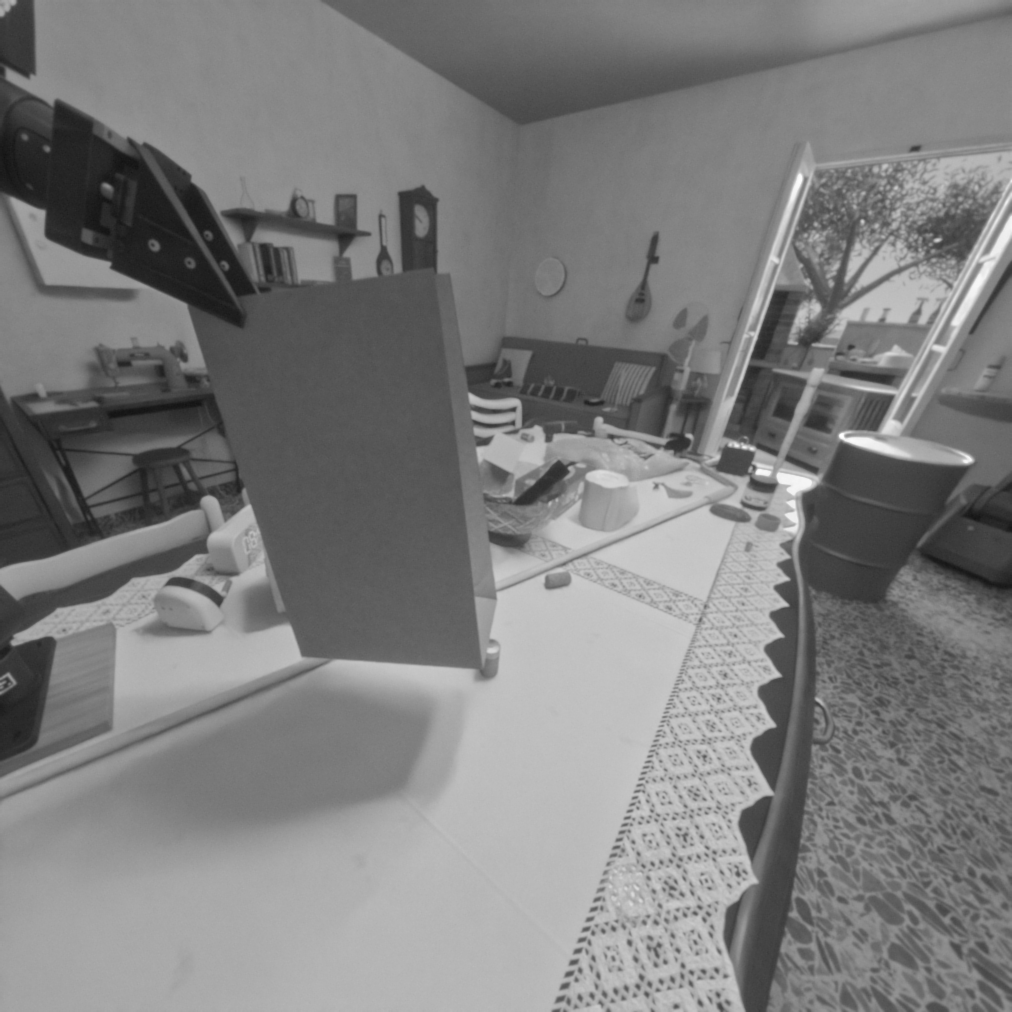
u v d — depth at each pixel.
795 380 3.759
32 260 1.749
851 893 1.001
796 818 0.435
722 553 0.858
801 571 0.811
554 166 3.748
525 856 0.374
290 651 0.574
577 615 0.667
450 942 0.322
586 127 3.489
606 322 3.944
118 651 0.561
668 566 0.806
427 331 0.272
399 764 0.443
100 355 1.879
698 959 0.319
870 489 1.845
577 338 4.174
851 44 2.446
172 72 1.946
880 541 1.888
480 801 0.414
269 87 2.253
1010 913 0.981
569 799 0.419
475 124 3.407
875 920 0.958
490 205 3.839
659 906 0.348
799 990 0.853
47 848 0.364
